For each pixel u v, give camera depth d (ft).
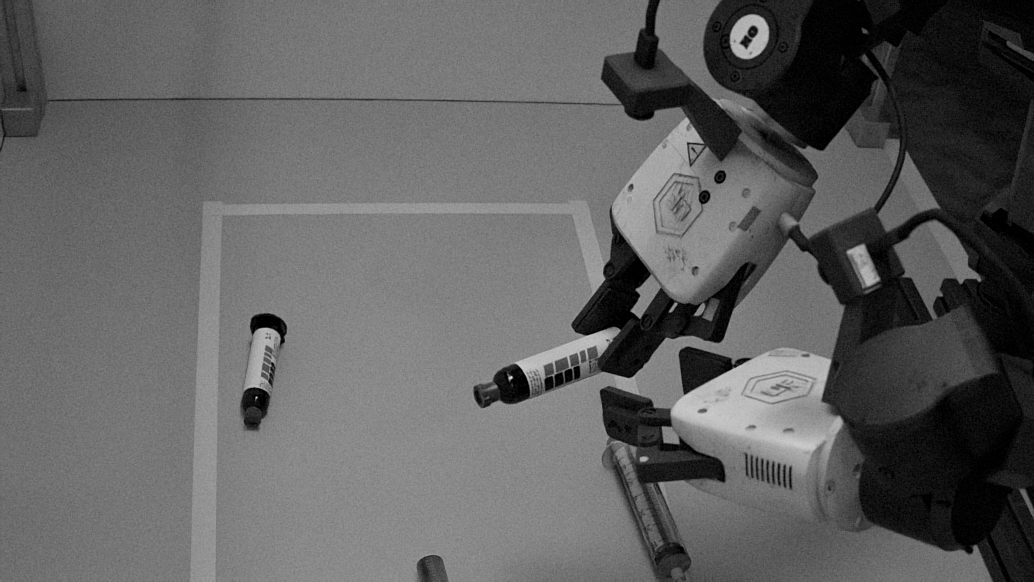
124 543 3.526
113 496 3.630
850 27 2.452
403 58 4.988
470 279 4.417
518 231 4.624
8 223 4.378
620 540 3.721
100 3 4.637
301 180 4.697
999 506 2.116
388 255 4.458
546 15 4.929
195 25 4.761
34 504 3.582
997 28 2.855
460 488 3.786
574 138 5.065
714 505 3.850
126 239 4.378
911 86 10.590
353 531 3.639
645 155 5.039
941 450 1.912
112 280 4.232
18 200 4.467
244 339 4.107
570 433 3.981
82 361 3.970
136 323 4.106
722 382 2.381
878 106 5.271
